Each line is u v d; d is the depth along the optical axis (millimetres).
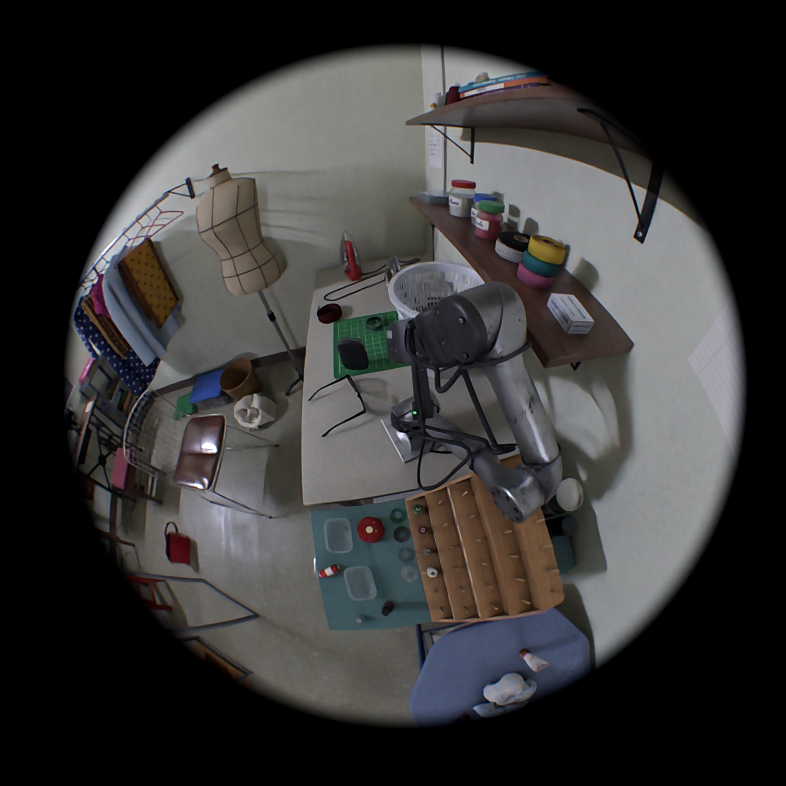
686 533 134
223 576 924
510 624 334
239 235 749
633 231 200
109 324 722
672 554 147
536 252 294
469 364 240
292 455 1430
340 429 701
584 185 246
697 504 130
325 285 1156
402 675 638
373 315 983
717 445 113
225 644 597
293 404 1649
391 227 1235
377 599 413
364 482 610
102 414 1100
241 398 1561
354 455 655
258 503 1242
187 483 824
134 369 1090
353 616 385
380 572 453
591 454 409
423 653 463
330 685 557
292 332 1697
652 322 224
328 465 639
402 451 647
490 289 209
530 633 307
